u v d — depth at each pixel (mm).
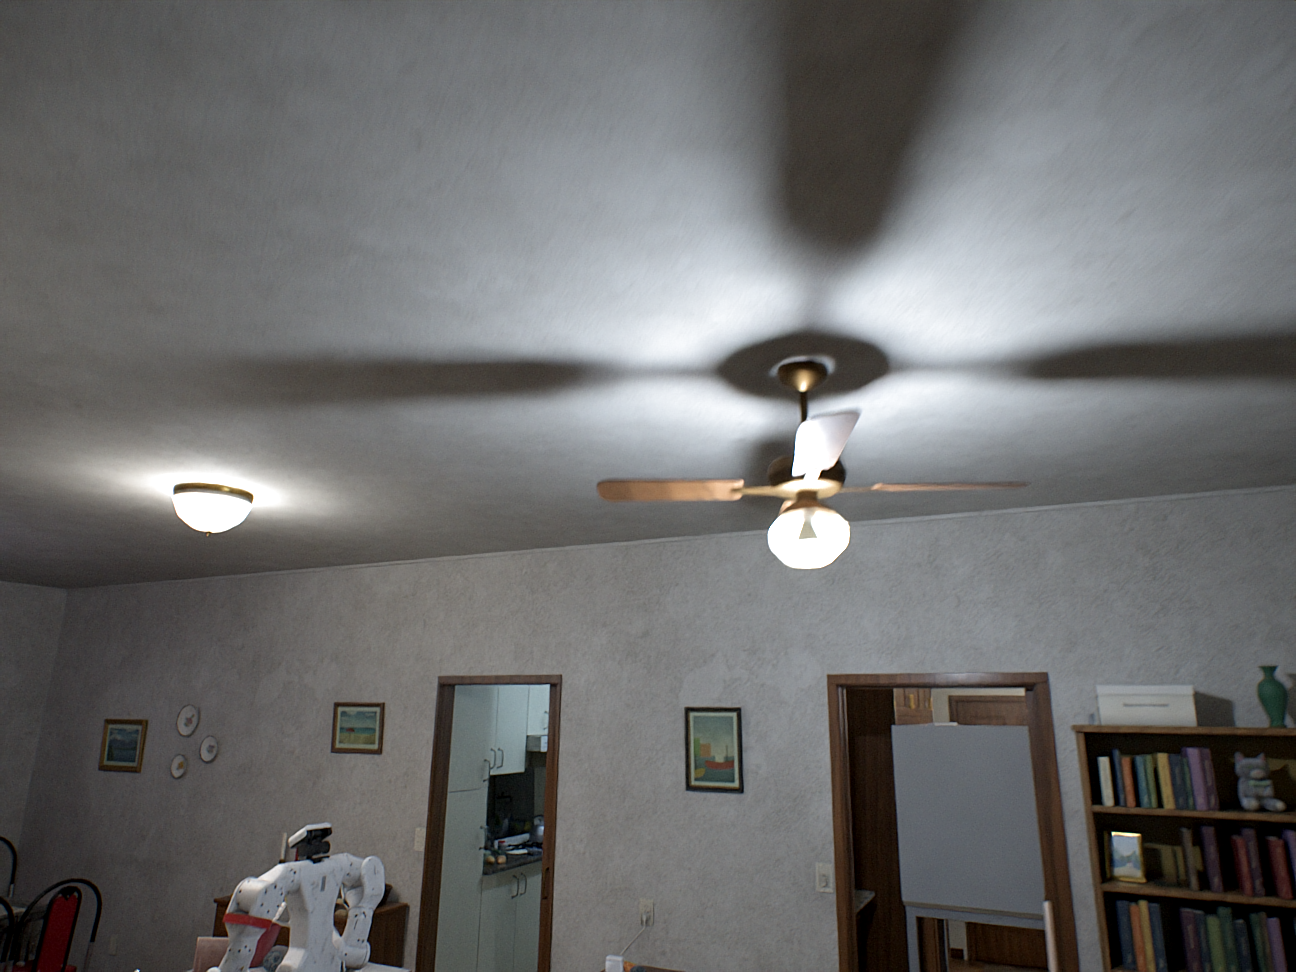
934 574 3804
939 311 1926
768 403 2506
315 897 2926
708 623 4223
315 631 5382
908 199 1512
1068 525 3612
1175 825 3171
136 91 1271
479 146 1385
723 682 4113
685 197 1514
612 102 1282
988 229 1601
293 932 2904
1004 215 1556
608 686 4379
